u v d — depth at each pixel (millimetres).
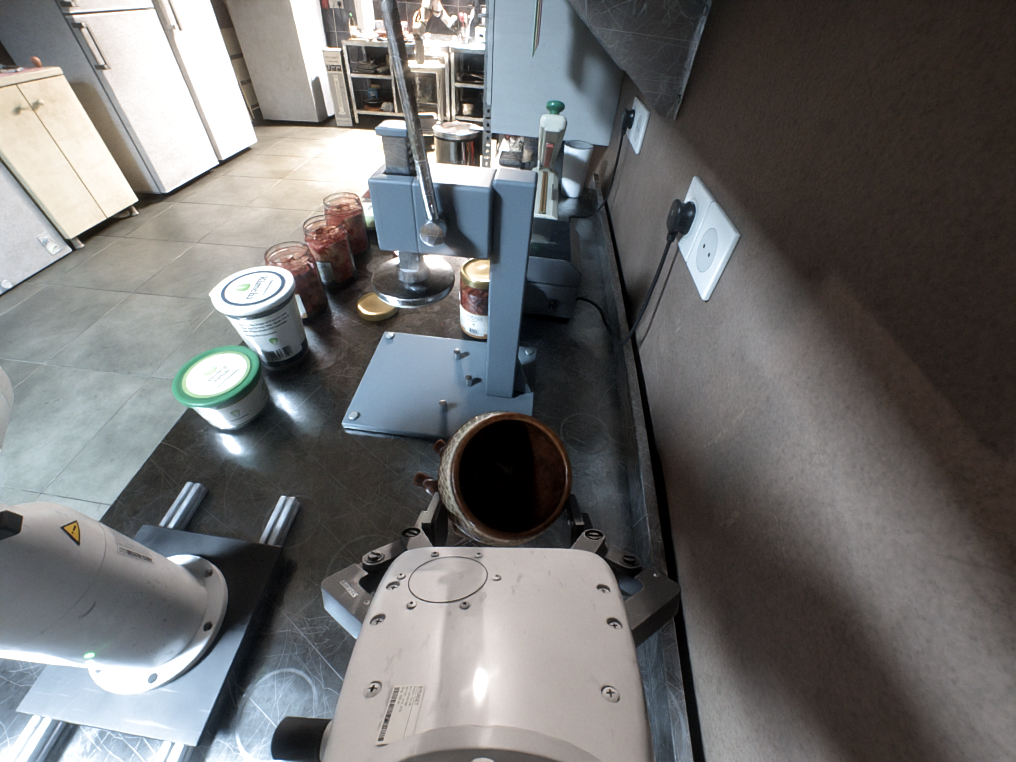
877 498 200
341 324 715
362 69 4111
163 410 1562
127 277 2178
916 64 195
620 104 1062
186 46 2819
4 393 228
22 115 1934
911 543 178
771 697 255
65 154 2172
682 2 493
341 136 4200
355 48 4357
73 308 1958
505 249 419
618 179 997
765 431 307
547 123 793
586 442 578
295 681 356
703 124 484
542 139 877
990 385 152
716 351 404
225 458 511
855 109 237
